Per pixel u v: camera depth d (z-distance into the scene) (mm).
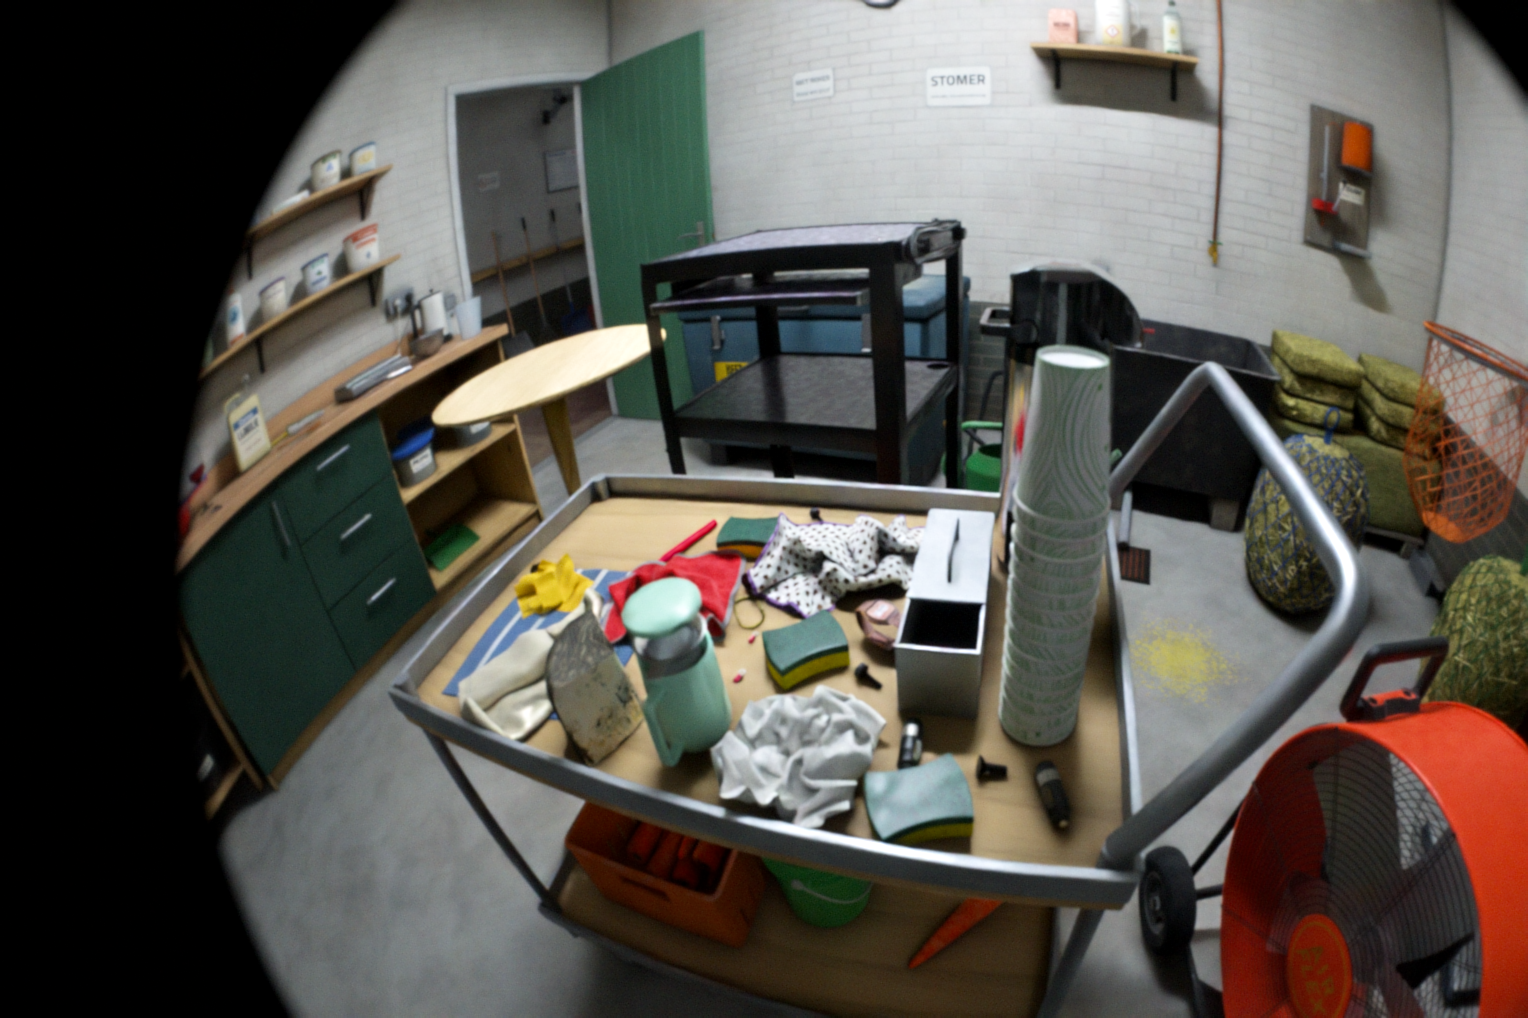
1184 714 1562
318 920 848
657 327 1327
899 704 615
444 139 1719
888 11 2091
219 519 843
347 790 1221
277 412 1308
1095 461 433
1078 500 443
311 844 1025
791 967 855
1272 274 2214
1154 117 2042
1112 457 2036
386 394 1496
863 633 717
